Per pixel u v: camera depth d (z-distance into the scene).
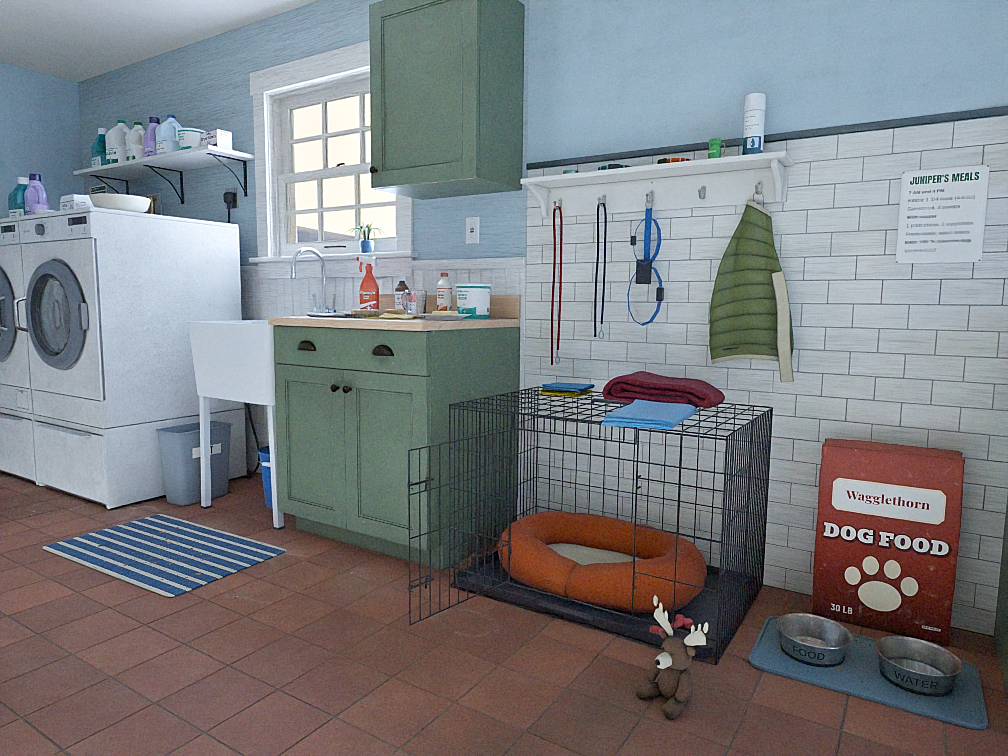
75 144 4.504
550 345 2.707
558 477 2.741
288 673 1.745
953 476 1.882
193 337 2.987
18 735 1.487
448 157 2.504
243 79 3.579
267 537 2.746
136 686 1.680
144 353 3.138
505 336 2.679
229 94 3.652
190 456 3.135
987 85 1.876
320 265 3.363
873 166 2.043
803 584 2.260
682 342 2.412
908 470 1.936
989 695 1.681
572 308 2.639
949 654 1.748
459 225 2.898
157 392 3.205
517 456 2.617
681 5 2.309
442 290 2.791
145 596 2.188
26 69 4.234
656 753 1.450
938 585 1.919
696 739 1.498
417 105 2.561
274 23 3.412
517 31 2.600
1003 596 1.849
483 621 2.042
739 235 2.234
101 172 3.999
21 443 3.460
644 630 1.904
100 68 4.216
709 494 2.407
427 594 2.227
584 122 2.542
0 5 3.322
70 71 4.277
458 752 1.446
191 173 3.899
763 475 2.193
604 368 2.587
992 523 1.959
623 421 1.868
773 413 2.264
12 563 2.449
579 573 2.115
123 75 4.190
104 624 1.997
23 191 3.702
